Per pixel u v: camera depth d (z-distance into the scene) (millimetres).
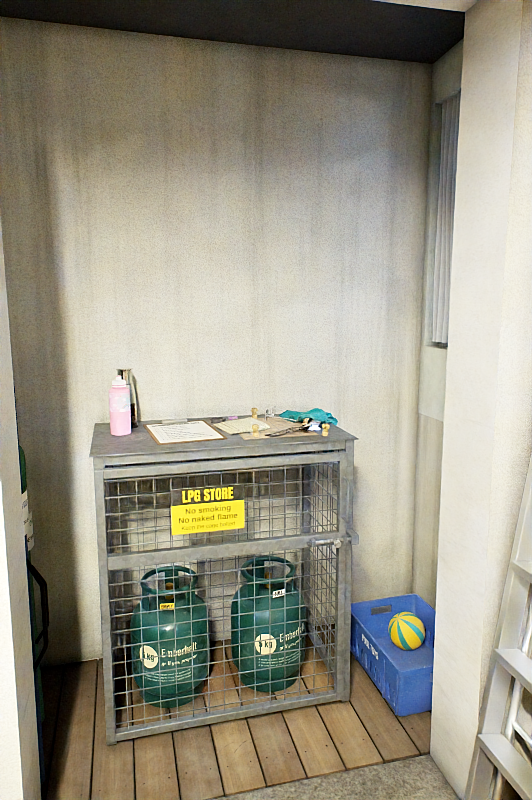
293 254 2194
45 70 1899
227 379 2206
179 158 2041
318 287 2238
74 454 2109
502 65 1326
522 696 1555
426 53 2128
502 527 1456
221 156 2075
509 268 1348
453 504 1593
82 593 2196
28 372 2027
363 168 2210
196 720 1843
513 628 1462
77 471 2121
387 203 2255
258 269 2170
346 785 1662
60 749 1801
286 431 1898
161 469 1690
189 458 1738
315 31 1957
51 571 2154
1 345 1211
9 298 1976
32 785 1375
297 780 1685
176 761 1755
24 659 1326
